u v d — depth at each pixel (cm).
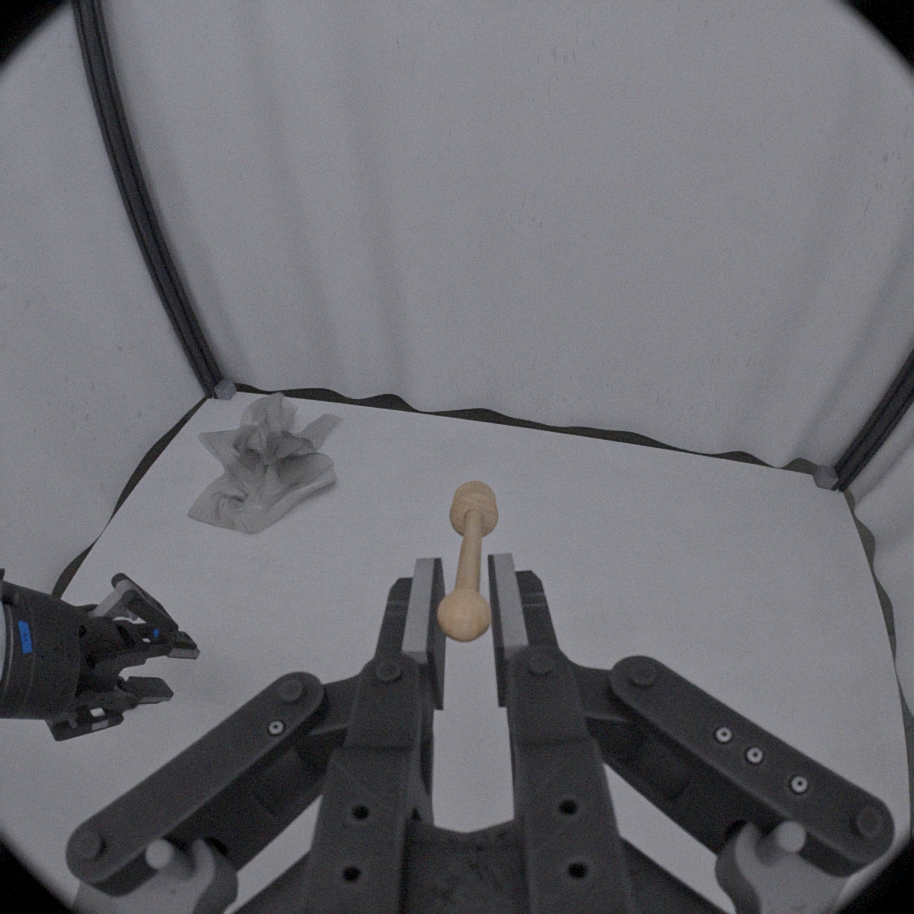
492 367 57.2
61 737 15.0
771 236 32.1
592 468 54.3
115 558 45.6
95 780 25.4
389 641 8.6
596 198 36.4
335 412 64.4
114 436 52.3
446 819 27.3
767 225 31.5
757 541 44.4
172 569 44.9
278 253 50.9
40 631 12.9
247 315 58.2
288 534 48.8
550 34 25.2
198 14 25.2
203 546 47.5
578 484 52.6
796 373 43.0
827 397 42.2
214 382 67.9
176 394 63.7
